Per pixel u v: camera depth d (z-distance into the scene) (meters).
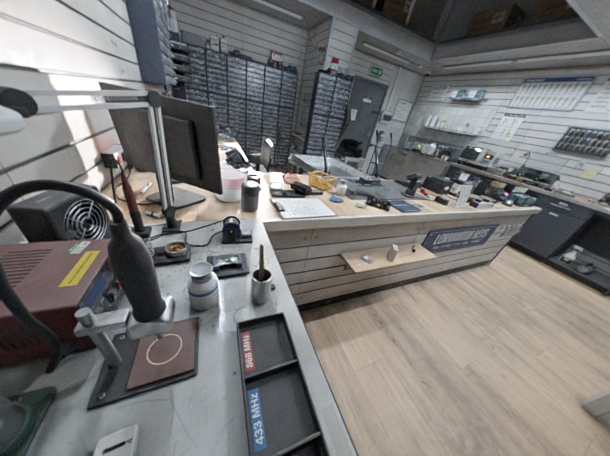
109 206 0.192
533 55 2.698
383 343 1.348
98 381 0.292
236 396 0.310
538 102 3.080
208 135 0.660
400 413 1.032
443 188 1.764
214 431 0.274
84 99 0.750
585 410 1.207
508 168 3.267
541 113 3.065
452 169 3.735
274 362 0.357
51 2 0.618
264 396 0.313
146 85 1.525
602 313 2.059
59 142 0.612
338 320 1.440
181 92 2.716
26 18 0.526
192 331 0.370
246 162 1.514
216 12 2.903
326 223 1.000
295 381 0.337
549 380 1.331
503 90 3.442
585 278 2.497
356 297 1.653
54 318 0.275
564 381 1.343
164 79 1.460
